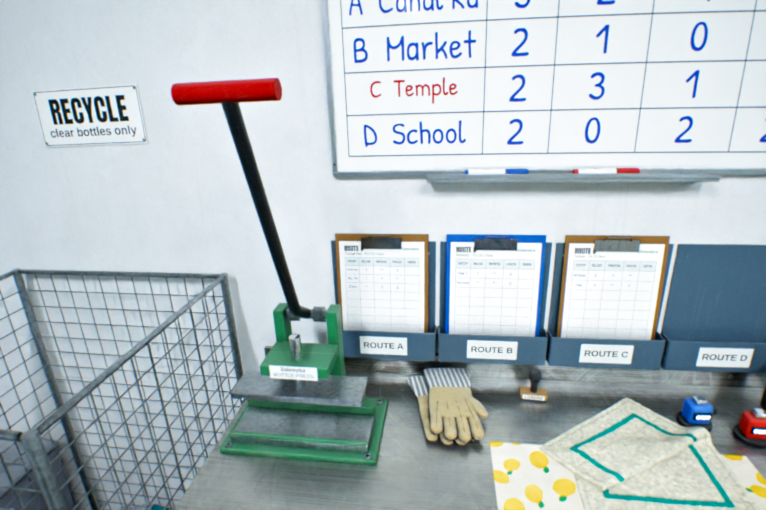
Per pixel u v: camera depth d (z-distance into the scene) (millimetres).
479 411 1012
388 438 988
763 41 852
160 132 1103
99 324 1275
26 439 597
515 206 1043
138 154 1130
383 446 966
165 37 1025
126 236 1214
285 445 955
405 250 1105
